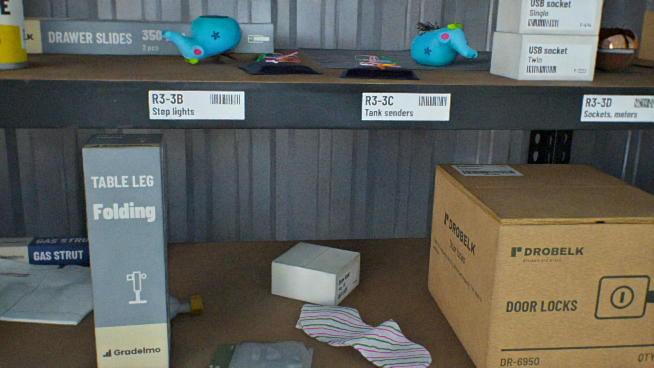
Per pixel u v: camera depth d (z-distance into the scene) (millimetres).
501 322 846
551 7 776
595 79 824
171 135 1591
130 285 824
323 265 1089
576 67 798
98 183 783
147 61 908
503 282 832
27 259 1200
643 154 1769
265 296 1106
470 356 923
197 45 857
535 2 773
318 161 1658
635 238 836
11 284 1092
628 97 756
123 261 814
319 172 1667
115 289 821
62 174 1583
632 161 1770
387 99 719
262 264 1244
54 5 1481
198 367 883
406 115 727
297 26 1563
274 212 1696
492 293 838
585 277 842
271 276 1189
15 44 749
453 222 996
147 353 852
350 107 717
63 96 675
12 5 739
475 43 1630
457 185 983
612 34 899
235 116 702
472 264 911
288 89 703
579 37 788
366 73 763
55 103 676
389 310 1067
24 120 676
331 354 925
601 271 842
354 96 714
